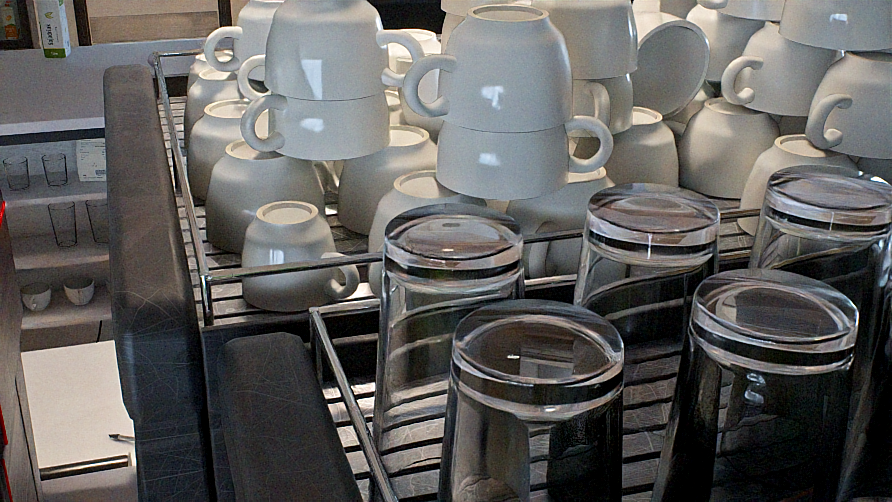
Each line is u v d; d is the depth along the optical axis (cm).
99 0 705.8
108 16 711.6
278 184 69.1
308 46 66.1
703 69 84.8
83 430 148.5
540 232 64.2
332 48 66.1
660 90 87.4
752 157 79.3
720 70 87.3
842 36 71.9
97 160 294.8
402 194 64.1
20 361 98.4
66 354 167.6
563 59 61.7
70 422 150.3
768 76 79.0
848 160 72.1
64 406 154.0
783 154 72.2
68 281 310.7
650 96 87.3
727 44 86.5
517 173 62.3
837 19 71.7
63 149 301.4
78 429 148.7
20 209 304.7
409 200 63.7
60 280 317.0
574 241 65.8
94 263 318.1
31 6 657.3
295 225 61.8
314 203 71.2
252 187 68.8
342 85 66.9
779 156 72.5
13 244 303.1
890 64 69.5
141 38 723.9
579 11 71.0
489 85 60.3
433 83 75.4
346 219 74.0
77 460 142.1
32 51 343.7
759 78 79.5
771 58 78.8
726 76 78.7
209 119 78.0
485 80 60.3
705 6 81.8
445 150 64.0
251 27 85.4
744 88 80.7
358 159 72.6
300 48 66.2
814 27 72.7
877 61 69.9
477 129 61.4
